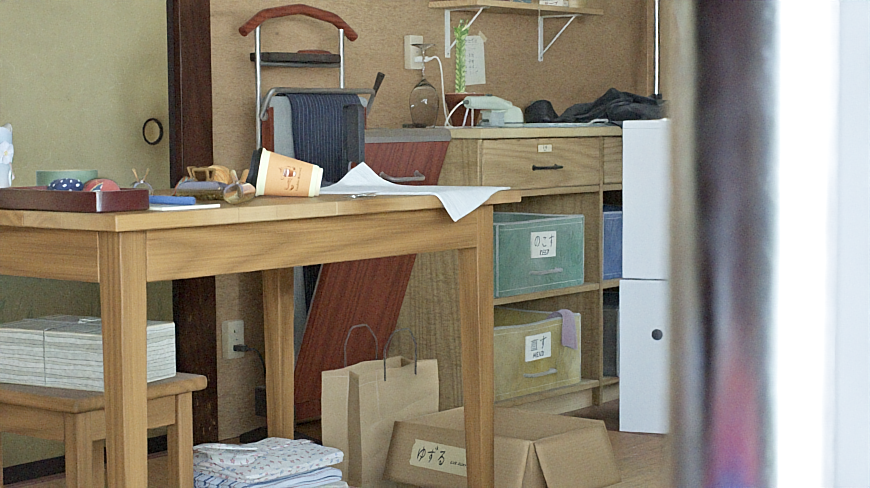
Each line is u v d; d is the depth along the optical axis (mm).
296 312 4092
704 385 300
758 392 294
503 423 3299
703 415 300
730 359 296
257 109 4047
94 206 2162
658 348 4199
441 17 4805
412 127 4478
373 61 4579
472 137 4134
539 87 5205
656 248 4209
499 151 4196
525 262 4326
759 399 294
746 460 296
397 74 4662
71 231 2228
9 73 3643
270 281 3102
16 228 2308
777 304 292
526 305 4761
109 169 3876
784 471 294
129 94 3914
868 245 290
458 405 4227
